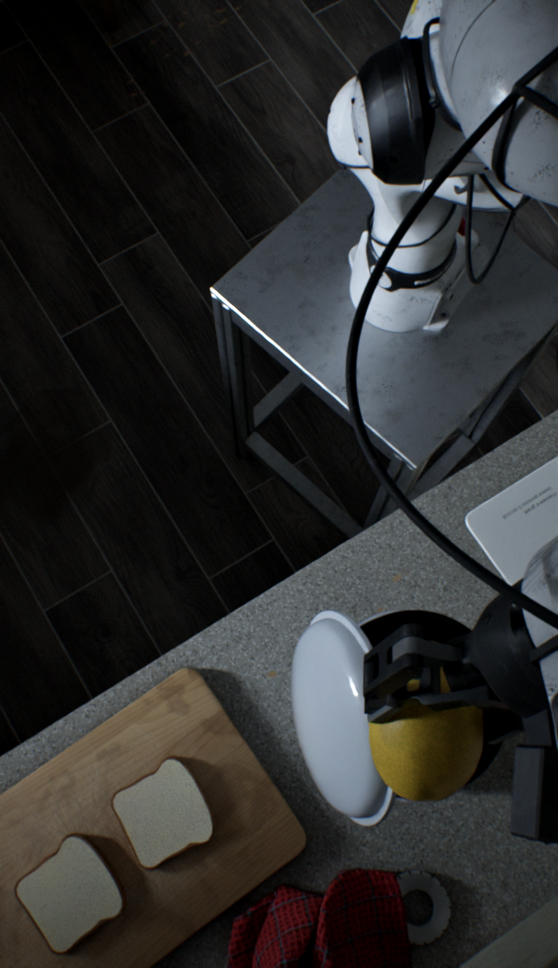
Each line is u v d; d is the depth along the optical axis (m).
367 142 0.675
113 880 0.929
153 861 0.934
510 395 1.661
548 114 0.483
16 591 1.949
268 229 2.208
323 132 2.288
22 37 2.365
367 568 1.054
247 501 2.010
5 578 1.957
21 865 0.943
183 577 1.961
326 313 1.308
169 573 1.963
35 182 2.240
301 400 2.080
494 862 0.964
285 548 1.981
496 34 0.496
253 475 2.028
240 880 0.941
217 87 2.324
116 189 2.236
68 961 0.918
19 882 0.928
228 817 0.958
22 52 2.351
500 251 1.339
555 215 2.224
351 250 1.326
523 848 0.968
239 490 2.017
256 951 0.916
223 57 2.351
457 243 1.232
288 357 1.290
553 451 1.097
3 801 0.961
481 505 1.072
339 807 0.685
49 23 2.378
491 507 1.071
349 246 1.339
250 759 0.975
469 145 0.473
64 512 2.000
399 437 1.254
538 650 0.388
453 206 1.091
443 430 1.258
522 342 1.297
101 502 2.007
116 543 1.981
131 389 2.085
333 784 0.676
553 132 0.487
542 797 0.400
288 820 0.958
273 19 2.387
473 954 0.939
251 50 2.358
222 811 0.960
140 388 2.086
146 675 1.017
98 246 2.190
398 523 1.070
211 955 0.937
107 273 2.170
